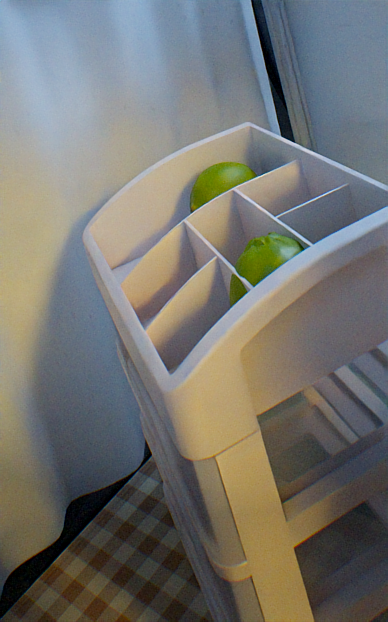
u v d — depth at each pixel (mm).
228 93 861
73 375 661
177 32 799
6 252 630
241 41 862
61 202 654
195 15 816
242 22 864
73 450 673
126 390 707
